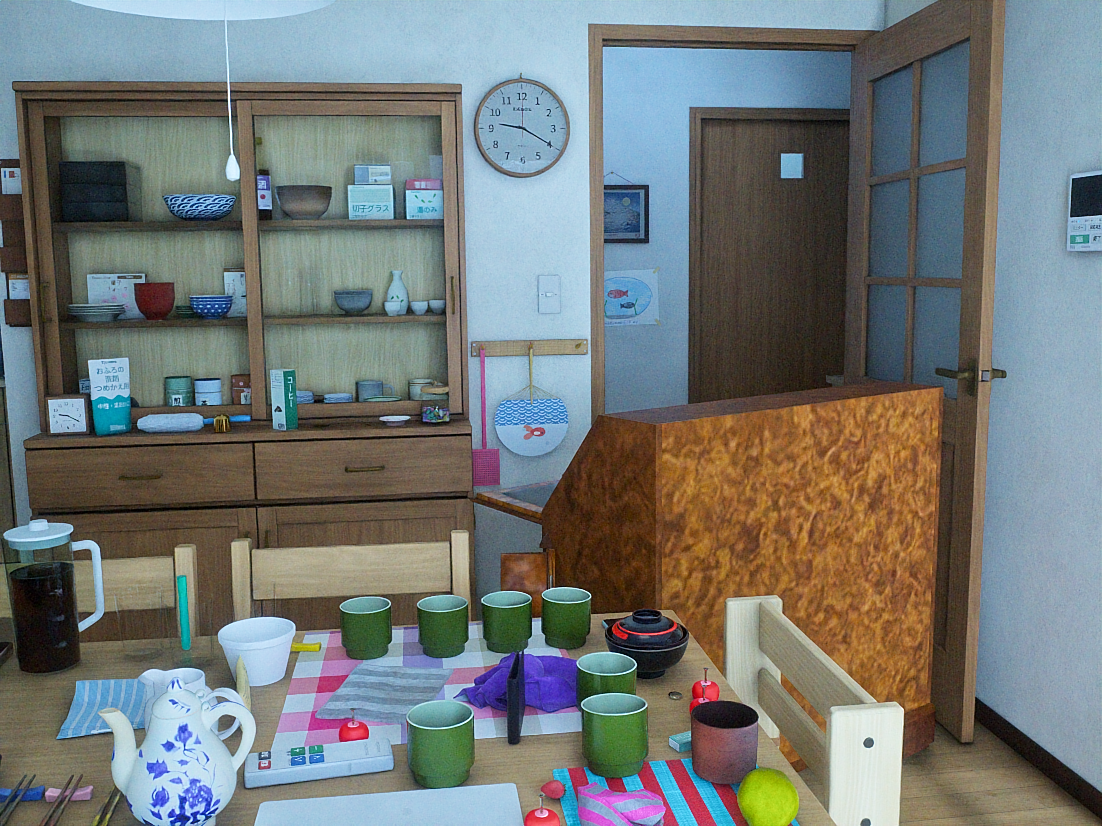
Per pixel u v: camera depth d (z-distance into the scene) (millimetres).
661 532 2193
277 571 1910
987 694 3047
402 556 1935
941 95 2984
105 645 1735
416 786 1251
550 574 2504
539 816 1126
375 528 3087
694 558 2260
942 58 2970
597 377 3597
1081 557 2591
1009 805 2602
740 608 1670
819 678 1423
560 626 1682
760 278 5558
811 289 5606
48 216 3001
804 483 2452
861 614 2638
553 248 3518
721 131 5422
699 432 2229
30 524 1602
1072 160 2576
